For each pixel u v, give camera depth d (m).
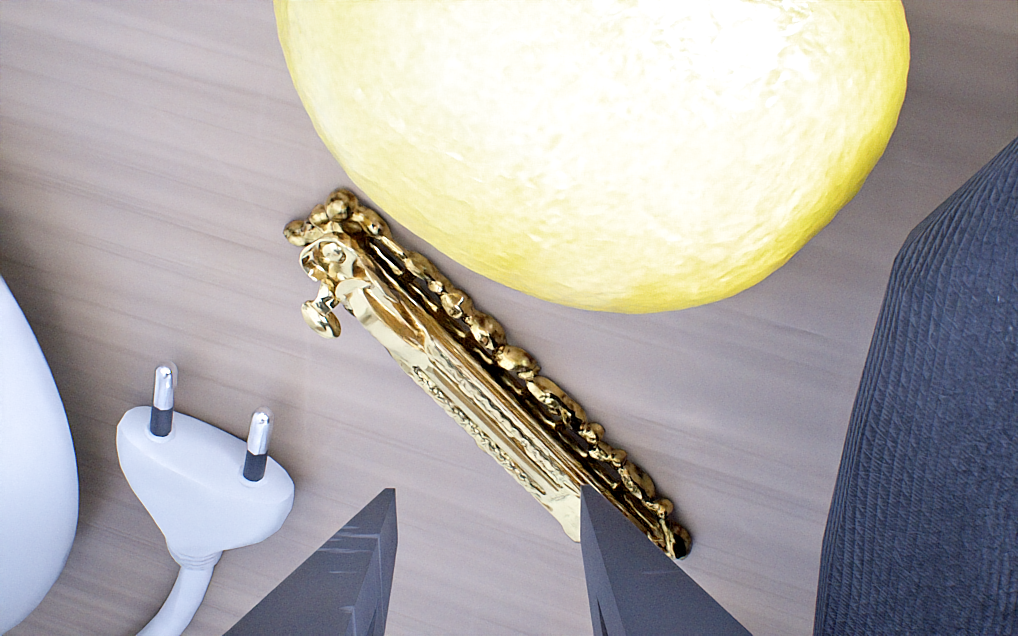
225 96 0.310
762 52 0.207
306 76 0.222
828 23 0.210
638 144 0.207
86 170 0.336
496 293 0.316
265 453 0.358
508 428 0.322
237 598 0.410
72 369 0.377
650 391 0.317
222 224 0.331
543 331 0.317
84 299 0.361
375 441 0.355
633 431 0.325
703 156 0.208
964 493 0.223
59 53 0.318
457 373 0.318
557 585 0.363
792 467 0.316
